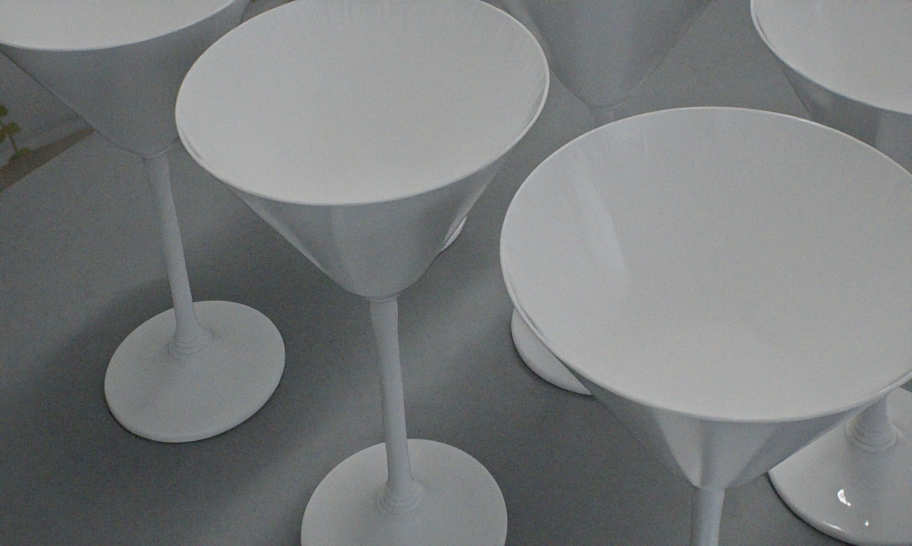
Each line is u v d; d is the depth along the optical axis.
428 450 0.510
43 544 0.492
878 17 0.447
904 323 0.319
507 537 0.481
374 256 0.378
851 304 0.342
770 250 0.362
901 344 0.314
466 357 0.556
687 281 0.367
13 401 0.553
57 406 0.549
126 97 0.447
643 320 0.364
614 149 0.364
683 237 0.367
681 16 0.445
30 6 0.487
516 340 0.556
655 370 0.361
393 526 0.472
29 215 0.657
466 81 0.424
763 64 0.722
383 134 0.436
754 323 0.363
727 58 0.729
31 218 0.655
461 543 0.474
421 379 0.548
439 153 0.429
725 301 0.366
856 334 0.337
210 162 0.380
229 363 0.552
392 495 0.471
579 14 0.434
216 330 0.570
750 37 0.745
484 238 0.618
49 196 0.668
